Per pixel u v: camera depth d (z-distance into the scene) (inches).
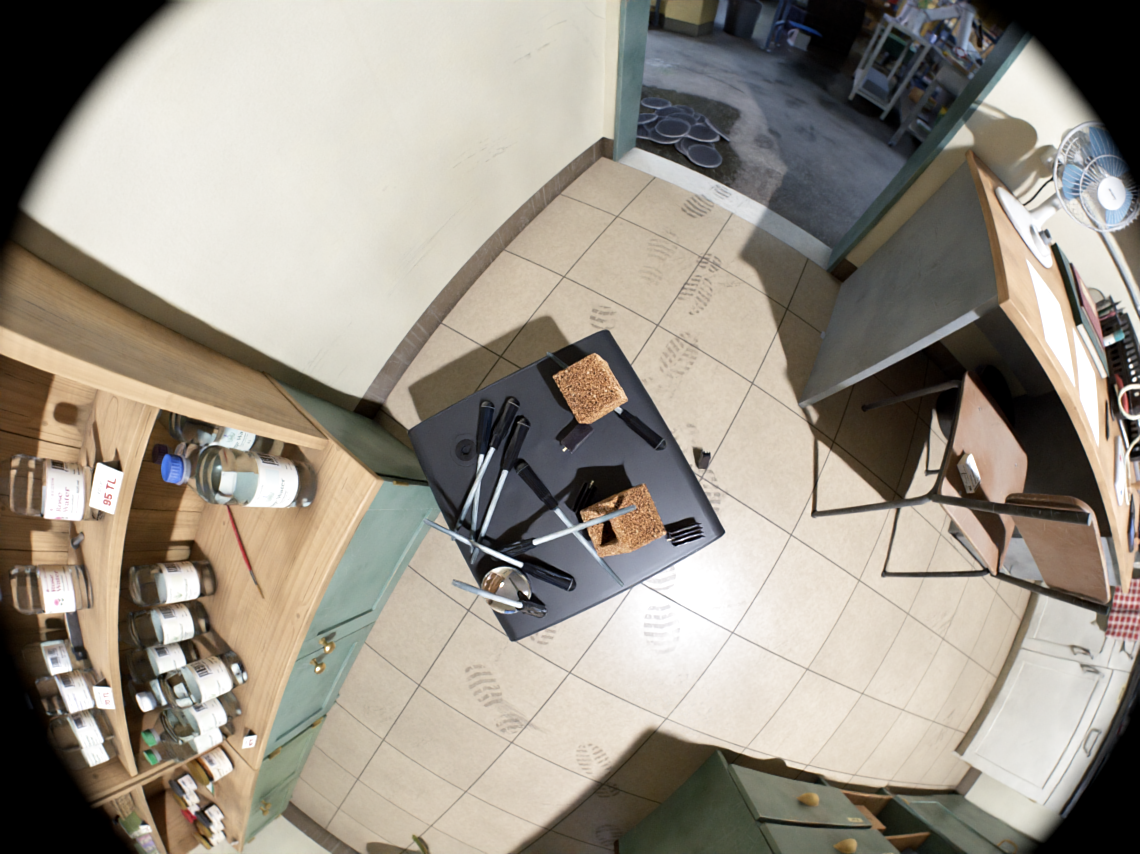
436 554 36.93
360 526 21.29
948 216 17.16
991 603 32.61
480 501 22.40
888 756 29.43
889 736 30.28
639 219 43.38
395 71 13.79
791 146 47.25
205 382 11.71
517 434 22.18
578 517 22.15
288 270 18.84
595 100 33.62
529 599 19.91
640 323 40.70
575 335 40.58
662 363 39.86
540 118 29.54
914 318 20.37
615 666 34.64
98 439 7.19
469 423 23.22
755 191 44.57
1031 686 19.59
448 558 36.85
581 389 19.95
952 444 20.08
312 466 19.93
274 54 6.41
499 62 19.43
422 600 36.09
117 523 6.74
